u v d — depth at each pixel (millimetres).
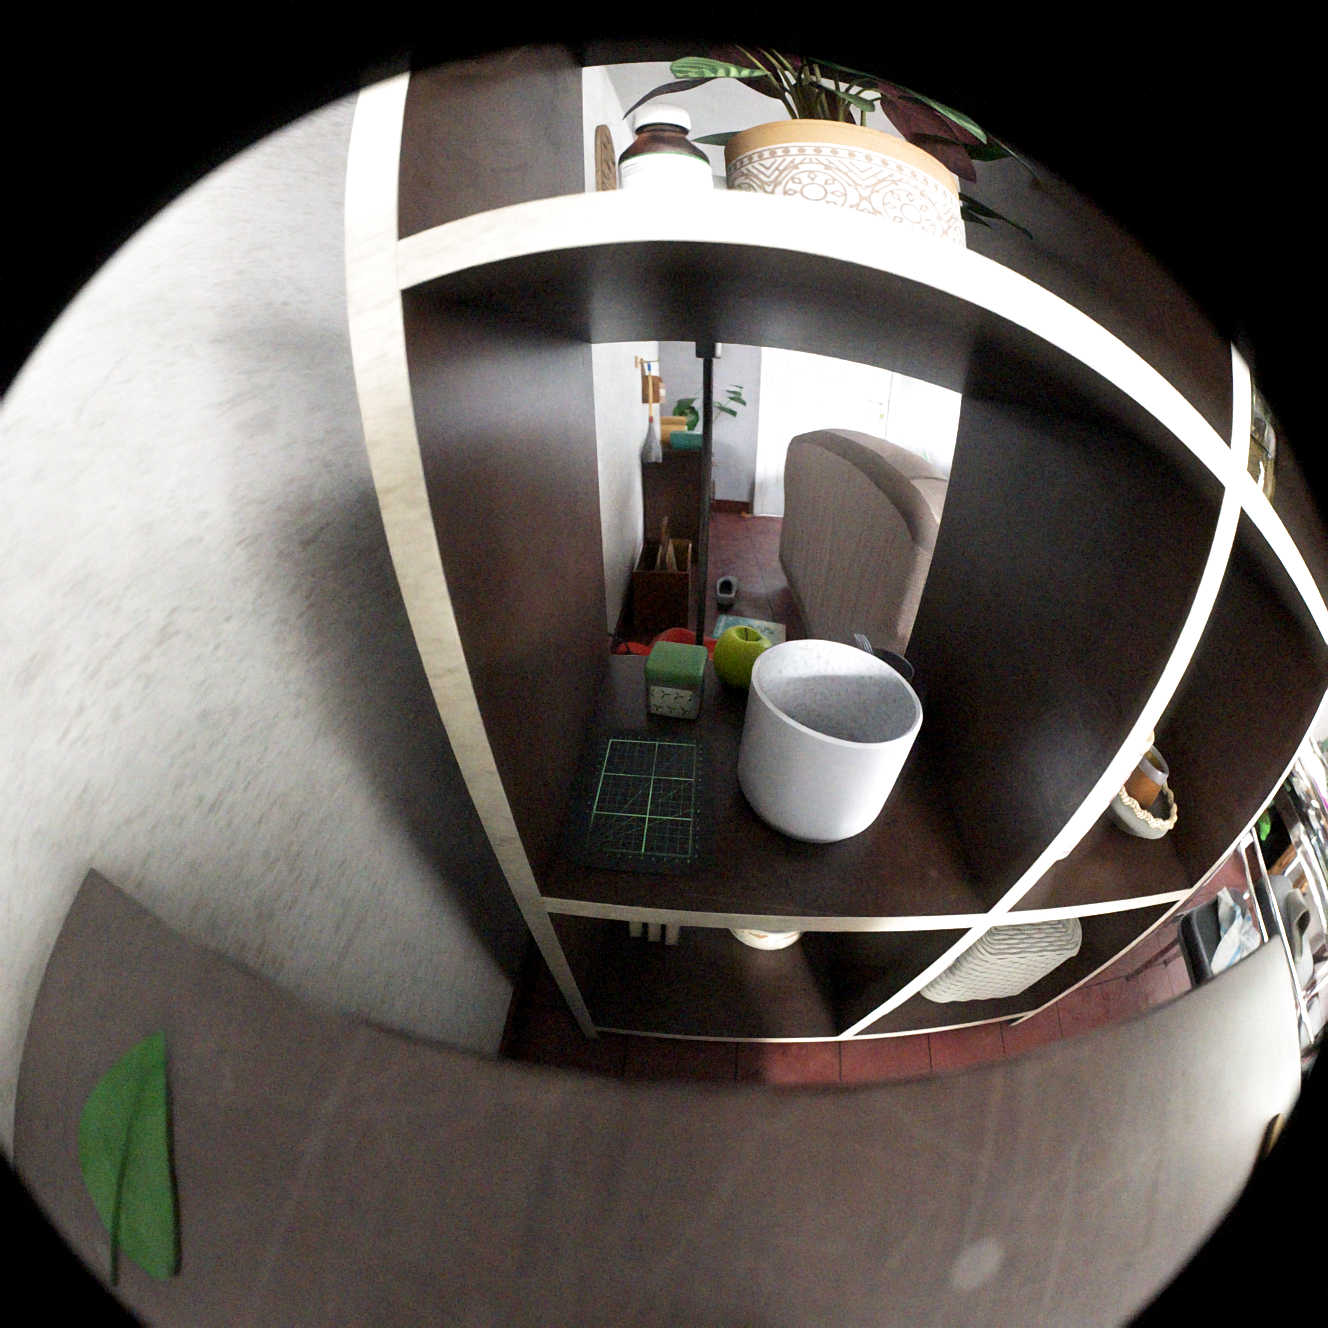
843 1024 645
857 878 381
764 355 2121
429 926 468
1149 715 165
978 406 280
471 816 574
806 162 59
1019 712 313
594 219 73
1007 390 186
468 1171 53
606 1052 752
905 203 61
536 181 119
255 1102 54
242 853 217
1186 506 88
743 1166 54
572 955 514
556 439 302
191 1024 62
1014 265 112
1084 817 236
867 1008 570
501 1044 672
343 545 280
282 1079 59
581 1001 593
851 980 652
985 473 308
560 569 363
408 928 424
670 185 89
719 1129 59
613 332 276
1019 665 310
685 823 428
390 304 93
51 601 67
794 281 109
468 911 570
